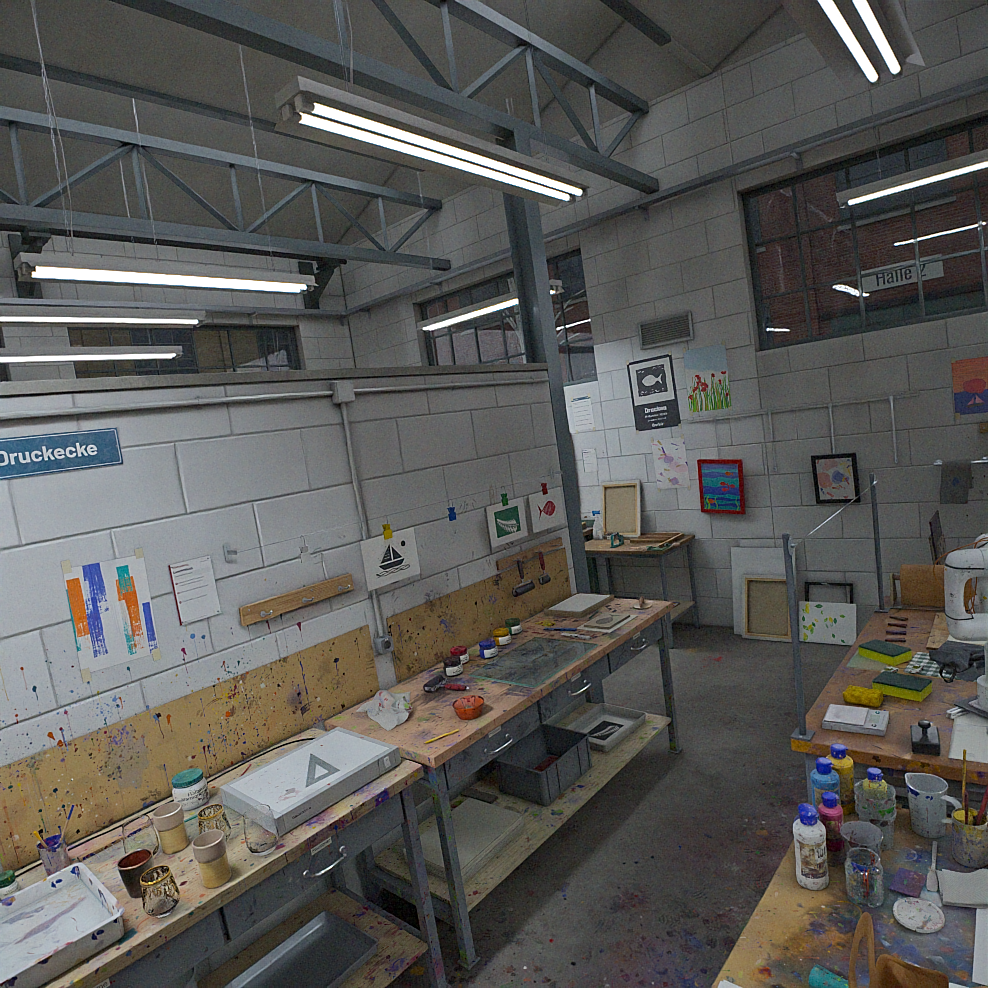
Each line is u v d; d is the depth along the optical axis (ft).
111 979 4.675
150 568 6.952
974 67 12.190
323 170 21.359
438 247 22.107
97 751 6.443
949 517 13.872
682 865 8.723
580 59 17.319
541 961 7.444
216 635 7.472
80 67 11.777
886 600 9.743
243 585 7.751
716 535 17.453
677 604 17.833
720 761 11.168
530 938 7.826
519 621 10.985
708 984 6.779
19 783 5.914
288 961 7.054
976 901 4.336
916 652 7.754
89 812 6.350
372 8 13.333
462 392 10.751
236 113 14.301
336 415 8.861
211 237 15.608
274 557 8.076
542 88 17.782
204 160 15.680
